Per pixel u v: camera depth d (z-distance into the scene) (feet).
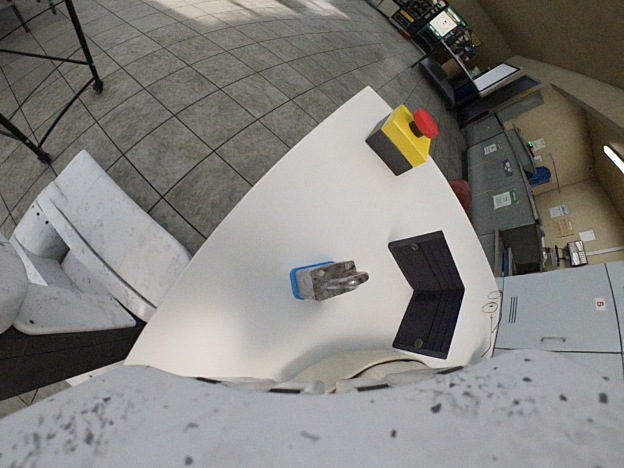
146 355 0.327
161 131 2.379
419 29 11.902
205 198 2.603
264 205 0.548
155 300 1.150
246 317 0.468
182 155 2.514
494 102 8.582
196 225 2.486
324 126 0.716
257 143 3.136
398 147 0.738
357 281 0.389
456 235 1.101
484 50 10.260
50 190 0.721
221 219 2.668
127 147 2.083
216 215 2.643
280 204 0.571
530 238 3.887
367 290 0.661
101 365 0.612
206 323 0.419
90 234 0.955
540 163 7.480
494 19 6.862
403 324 0.695
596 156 3.799
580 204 5.355
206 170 2.667
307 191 0.622
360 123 0.830
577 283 1.203
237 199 2.826
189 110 2.639
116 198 1.103
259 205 0.541
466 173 7.623
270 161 3.189
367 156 0.796
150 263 1.183
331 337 0.565
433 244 0.586
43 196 0.718
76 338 0.419
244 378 0.194
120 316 0.841
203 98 2.784
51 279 0.742
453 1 8.066
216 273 0.457
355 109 0.841
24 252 0.570
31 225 0.637
